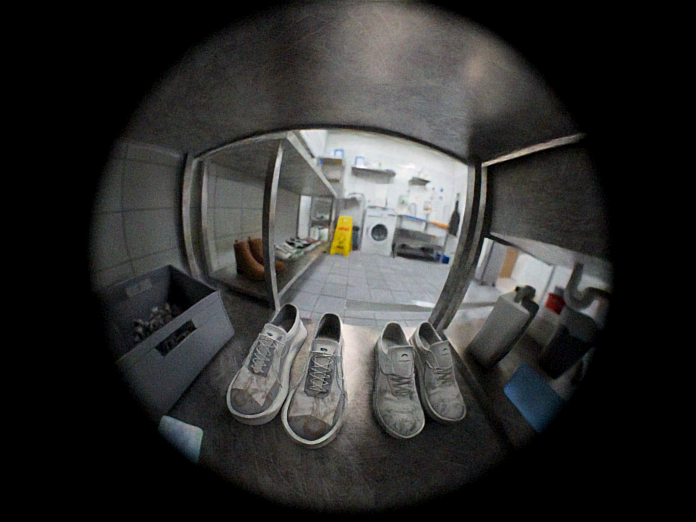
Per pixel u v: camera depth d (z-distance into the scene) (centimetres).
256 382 13.3
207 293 22.3
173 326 8.8
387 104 17.3
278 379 16.6
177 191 24.9
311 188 122.0
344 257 191.2
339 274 130.7
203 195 37.4
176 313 17.6
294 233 182.2
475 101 8.0
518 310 16.2
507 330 17.5
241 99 11.6
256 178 80.8
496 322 21.9
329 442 7.8
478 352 24.0
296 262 93.5
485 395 11.4
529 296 17.8
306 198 203.0
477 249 31.4
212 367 14.0
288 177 83.8
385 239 218.6
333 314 31.8
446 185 239.4
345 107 19.9
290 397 14.3
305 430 8.0
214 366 14.5
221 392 10.2
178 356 7.5
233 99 10.6
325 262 159.2
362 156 220.1
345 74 10.5
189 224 36.0
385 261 199.4
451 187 239.5
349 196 256.5
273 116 20.9
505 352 16.0
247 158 44.4
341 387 17.4
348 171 241.9
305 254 115.8
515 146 10.7
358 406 16.3
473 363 22.6
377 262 188.8
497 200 24.3
